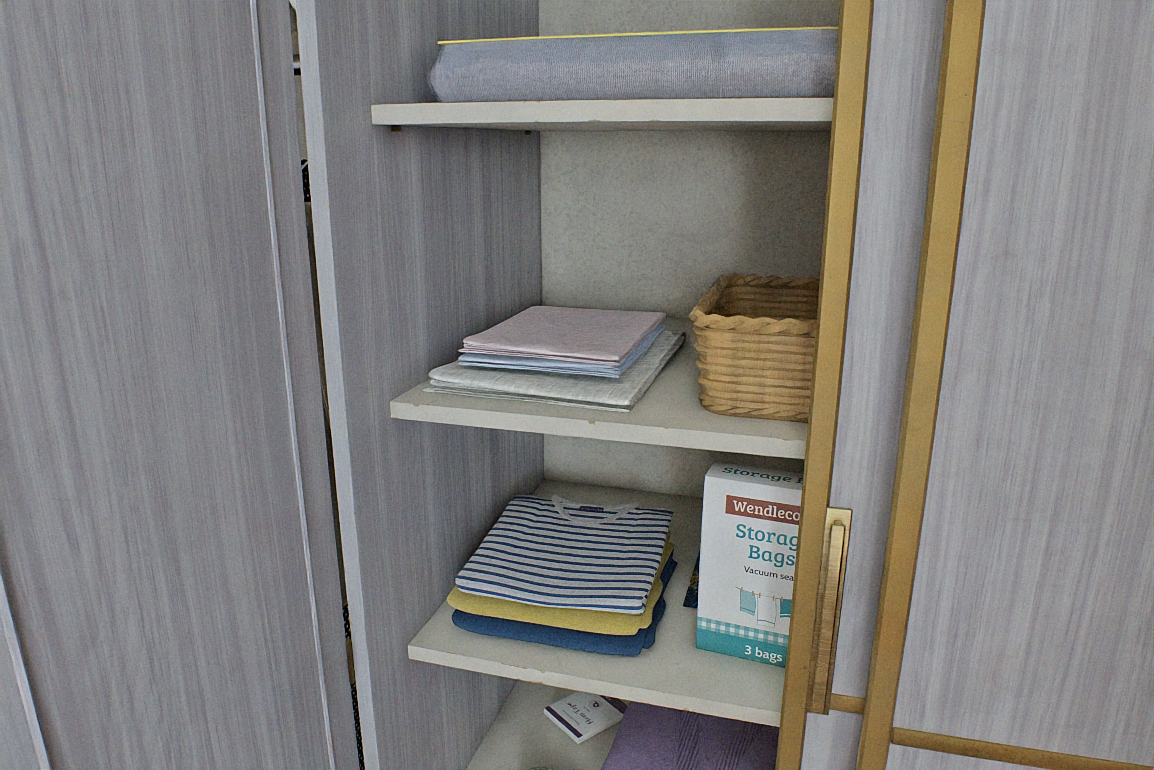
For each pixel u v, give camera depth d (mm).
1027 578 628
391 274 813
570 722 1195
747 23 1087
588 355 827
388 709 878
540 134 1209
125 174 466
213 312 561
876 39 586
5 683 394
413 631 925
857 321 645
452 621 958
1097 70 523
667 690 836
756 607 863
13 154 387
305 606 715
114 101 453
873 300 637
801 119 648
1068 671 638
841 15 587
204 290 549
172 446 522
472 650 903
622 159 1185
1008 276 573
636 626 876
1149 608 607
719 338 757
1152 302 551
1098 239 550
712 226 1175
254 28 588
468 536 1063
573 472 1348
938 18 571
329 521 756
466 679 1095
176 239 516
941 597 652
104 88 445
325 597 754
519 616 900
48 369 416
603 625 880
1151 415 571
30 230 400
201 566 558
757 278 984
